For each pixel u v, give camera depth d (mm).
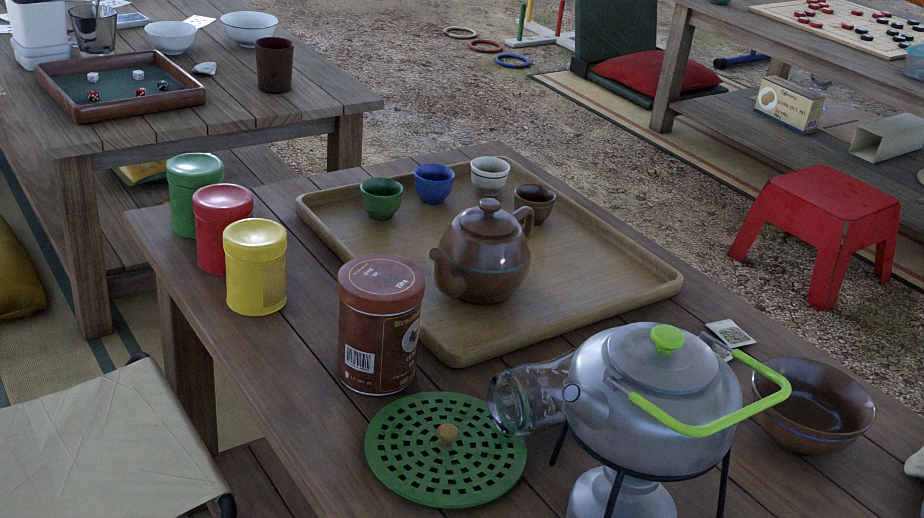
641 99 3266
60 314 1869
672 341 698
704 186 2748
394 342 918
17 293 1836
